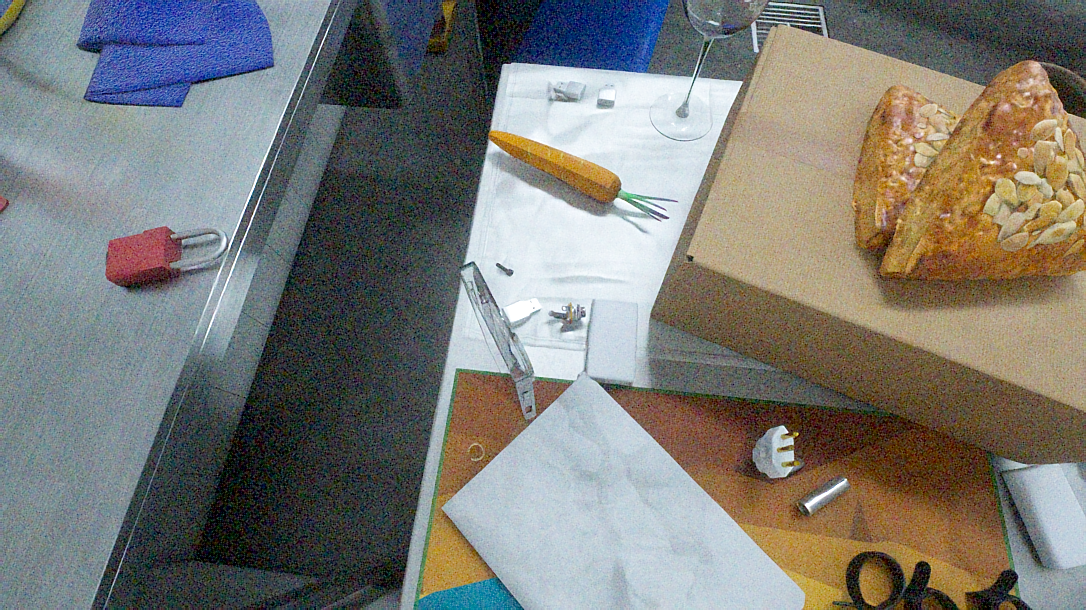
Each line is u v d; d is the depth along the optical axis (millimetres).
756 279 300
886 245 307
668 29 1757
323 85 503
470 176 1508
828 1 1821
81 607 292
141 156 423
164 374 349
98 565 301
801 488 355
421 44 820
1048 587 332
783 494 353
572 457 353
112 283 376
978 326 289
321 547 1114
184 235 379
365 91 767
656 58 1701
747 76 423
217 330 384
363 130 1577
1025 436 319
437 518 347
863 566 335
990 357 281
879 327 288
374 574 868
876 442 367
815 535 343
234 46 471
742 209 320
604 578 331
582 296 415
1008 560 336
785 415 375
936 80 368
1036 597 330
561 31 1552
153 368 350
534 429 358
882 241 304
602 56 1510
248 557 1105
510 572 324
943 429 361
